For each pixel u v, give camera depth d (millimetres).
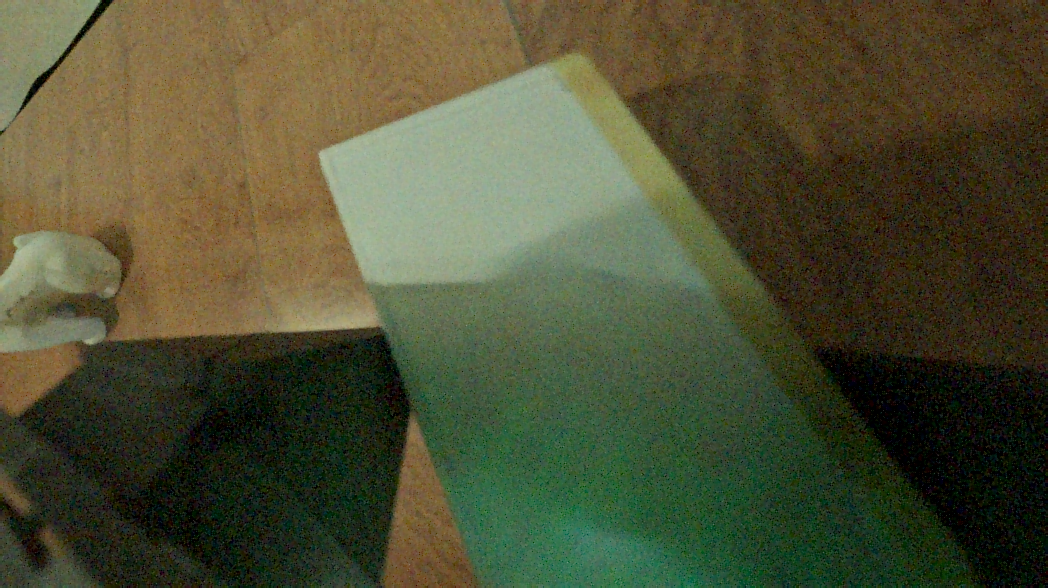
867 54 68
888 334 64
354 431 53
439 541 108
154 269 226
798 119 72
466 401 59
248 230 173
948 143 62
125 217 258
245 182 178
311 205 150
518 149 57
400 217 69
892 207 65
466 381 59
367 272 72
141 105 256
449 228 63
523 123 57
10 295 222
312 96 154
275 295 159
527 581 52
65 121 358
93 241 250
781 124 73
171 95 230
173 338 59
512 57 106
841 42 70
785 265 72
